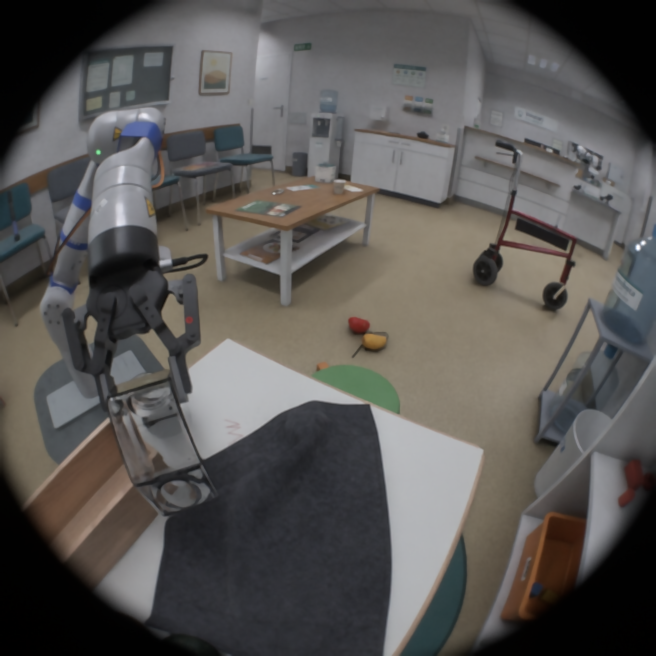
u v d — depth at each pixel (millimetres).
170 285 270
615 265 3178
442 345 1559
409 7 2500
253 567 303
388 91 3471
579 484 643
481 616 534
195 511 352
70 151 1694
